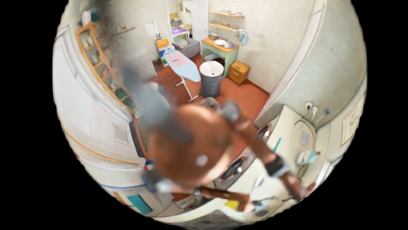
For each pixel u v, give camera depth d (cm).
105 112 82.7
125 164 46.7
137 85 6.6
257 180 35.9
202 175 18.8
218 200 25.6
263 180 33.8
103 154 28.1
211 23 259.7
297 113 77.8
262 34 161.5
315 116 57.1
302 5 79.4
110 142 57.5
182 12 495.6
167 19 244.9
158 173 18.5
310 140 47.7
